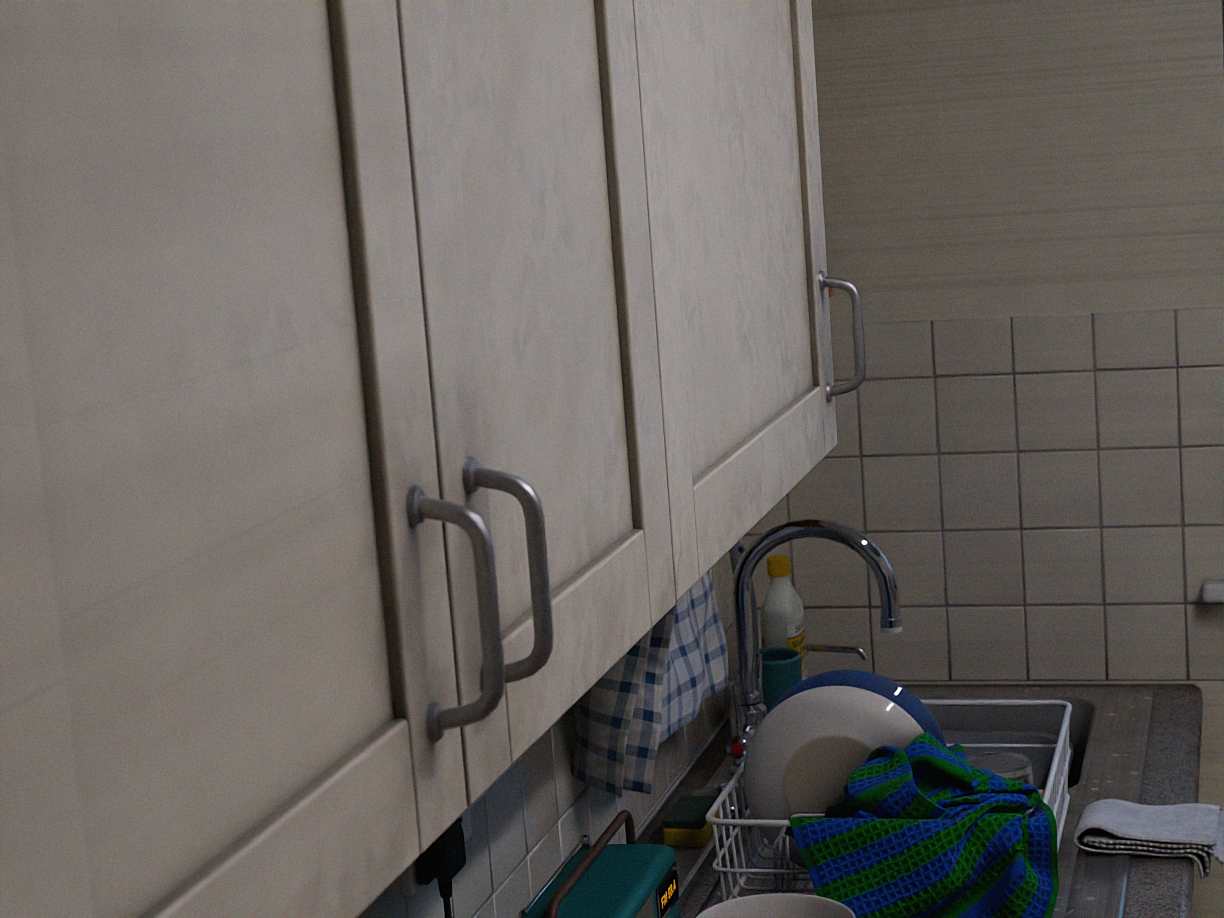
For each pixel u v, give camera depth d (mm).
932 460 2966
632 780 2232
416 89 982
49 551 671
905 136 2901
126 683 729
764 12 1750
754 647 2785
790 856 2249
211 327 796
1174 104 2806
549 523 1173
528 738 1107
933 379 2948
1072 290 2879
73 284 703
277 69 857
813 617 3046
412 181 979
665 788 2627
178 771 762
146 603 744
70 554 697
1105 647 2950
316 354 886
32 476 663
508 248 1121
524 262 1145
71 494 698
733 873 2358
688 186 1493
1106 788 2522
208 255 796
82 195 710
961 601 2988
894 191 2917
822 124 2926
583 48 1259
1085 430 2906
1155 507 2900
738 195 1641
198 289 787
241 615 813
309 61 887
